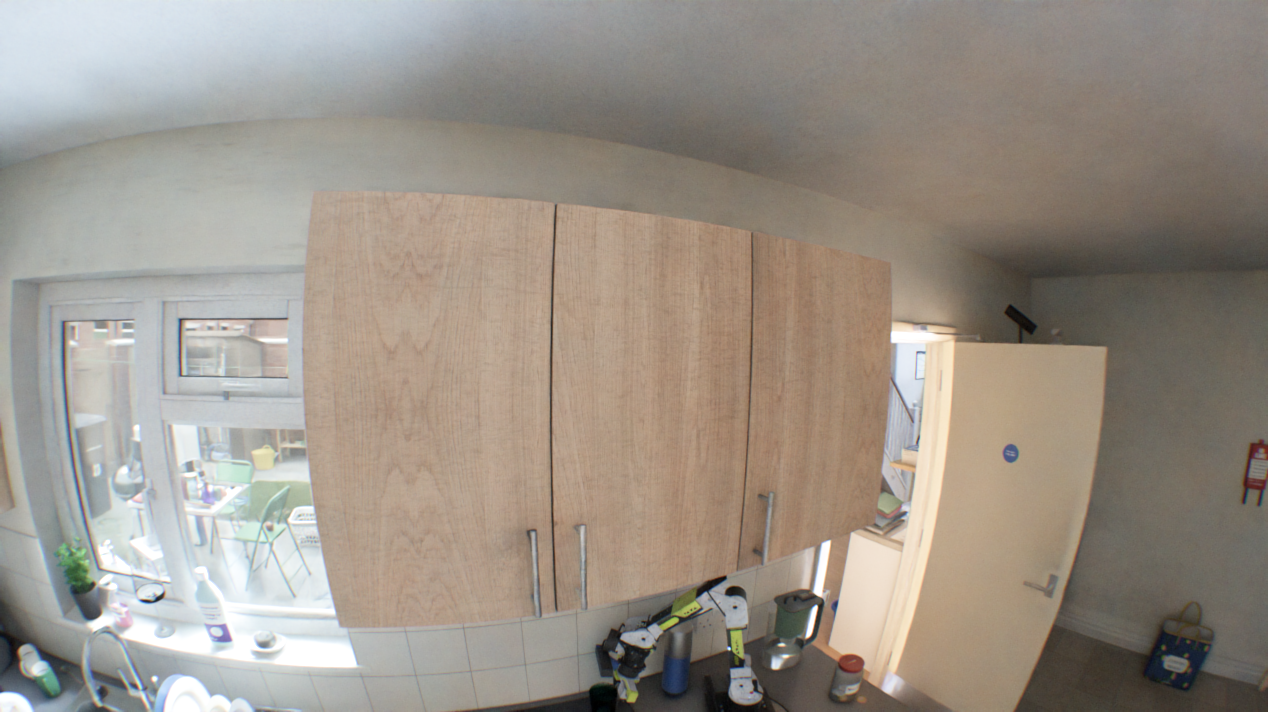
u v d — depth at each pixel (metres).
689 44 0.653
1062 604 1.839
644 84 0.796
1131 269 1.527
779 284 0.903
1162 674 0.803
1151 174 0.599
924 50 0.547
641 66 0.730
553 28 0.609
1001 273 2.077
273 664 0.736
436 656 0.927
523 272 0.695
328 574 0.571
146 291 0.711
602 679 1.116
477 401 0.673
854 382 1.013
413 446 0.633
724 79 0.760
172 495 0.748
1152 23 0.217
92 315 0.633
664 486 0.809
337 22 0.497
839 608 2.326
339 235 0.576
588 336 0.742
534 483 0.712
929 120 0.777
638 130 1.013
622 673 0.992
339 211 0.574
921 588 1.713
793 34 0.589
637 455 0.785
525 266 0.696
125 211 0.582
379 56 0.620
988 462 1.485
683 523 0.829
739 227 1.248
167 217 0.645
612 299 0.757
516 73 0.743
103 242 0.556
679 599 1.017
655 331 0.791
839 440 0.999
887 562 2.060
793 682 1.091
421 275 0.632
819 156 1.083
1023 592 1.206
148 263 0.629
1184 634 0.821
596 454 0.754
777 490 0.923
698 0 0.534
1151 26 0.224
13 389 0.392
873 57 0.607
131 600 0.634
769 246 0.890
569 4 0.549
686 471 0.826
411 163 0.894
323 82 0.659
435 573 0.646
